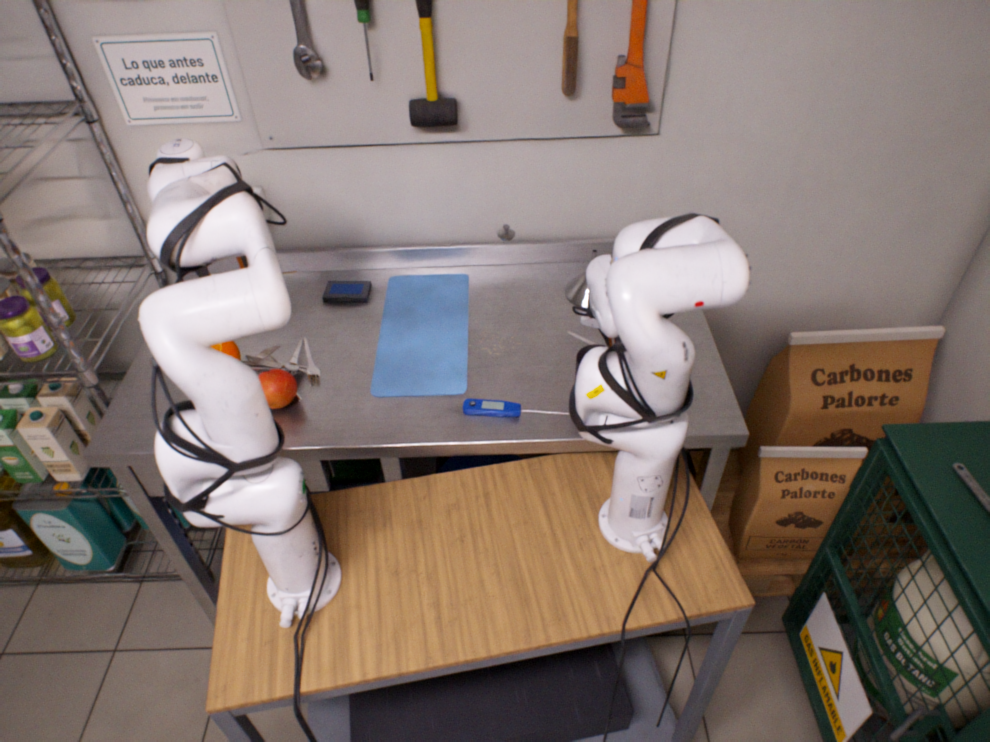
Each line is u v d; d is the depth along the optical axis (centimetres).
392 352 155.6
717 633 126.0
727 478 222.2
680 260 84.1
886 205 171.8
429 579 120.5
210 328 84.0
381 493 134.3
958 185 168.3
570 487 133.9
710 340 155.7
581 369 100.0
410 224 173.7
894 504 182.5
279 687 107.7
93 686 193.0
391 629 114.1
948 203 171.6
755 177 166.1
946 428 141.4
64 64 142.6
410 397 145.6
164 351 81.0
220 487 98.0
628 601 116.3
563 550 123.8
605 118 153.8
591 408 101.8
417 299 169.6
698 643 196.3
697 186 167.5
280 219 172.2
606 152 161.2
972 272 183.7
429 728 158.5
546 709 160.7
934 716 126.3
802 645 184.8
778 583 206.6
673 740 163.3
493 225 174.2
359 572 121.9
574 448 137.5
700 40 144.4
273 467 99.8
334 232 174.9
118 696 190.7
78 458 173.1
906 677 158.3
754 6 140.1
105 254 178.5
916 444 138.6
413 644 112.1
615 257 97.3
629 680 174.8
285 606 113.9
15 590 215.6
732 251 83.8
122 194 163.1
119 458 137.7
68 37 142.4
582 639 112.7
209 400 84.5
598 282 123.1
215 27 141.4
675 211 172.1
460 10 138.2
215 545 209.8
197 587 176.9
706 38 144.2
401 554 124.3
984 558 119.7
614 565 121.3
